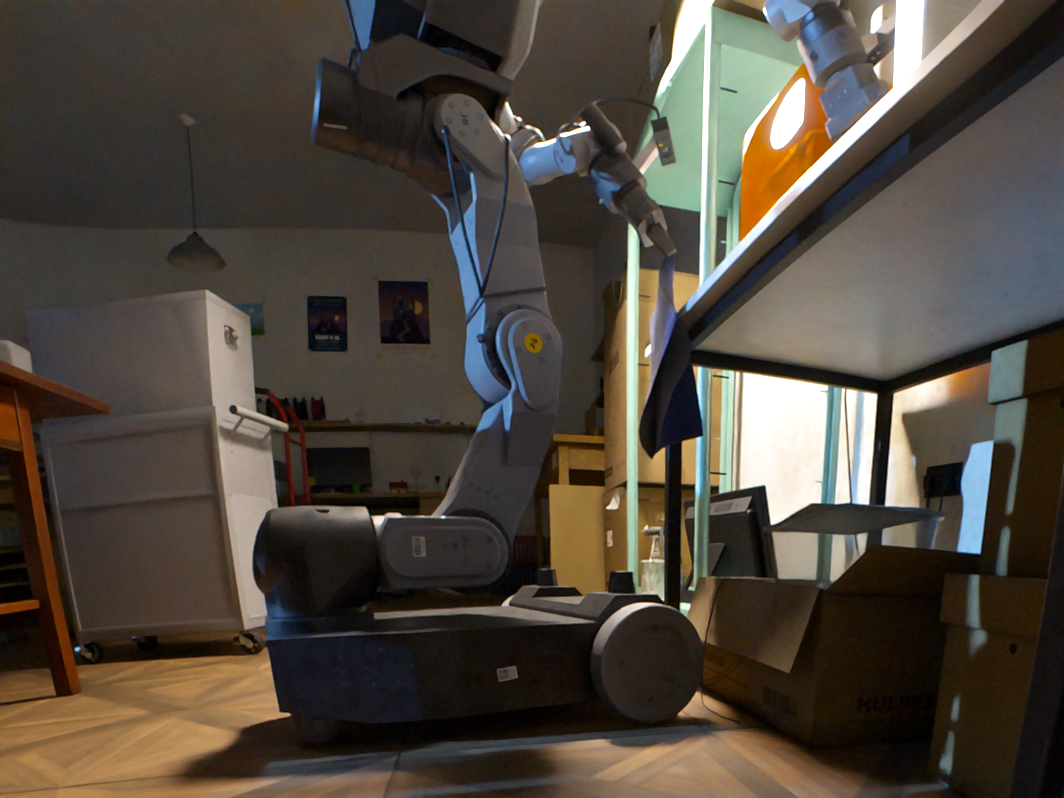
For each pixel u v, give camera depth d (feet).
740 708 3.863
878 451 4.601
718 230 7.513
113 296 11.196
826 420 5.285
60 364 4.603
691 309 3.221
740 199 6.802
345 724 3.344
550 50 7.742
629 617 3.153
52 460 4.895
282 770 2.593
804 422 6.184
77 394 3.867
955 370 3.763
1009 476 2.189
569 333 15.217
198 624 5.739
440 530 3.034
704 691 4.353
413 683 2.854
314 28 6.885
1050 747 1.508
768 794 2.464
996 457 2.235
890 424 4.542
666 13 4.620
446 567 3.111
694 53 4.419
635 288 6.525
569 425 16.077
